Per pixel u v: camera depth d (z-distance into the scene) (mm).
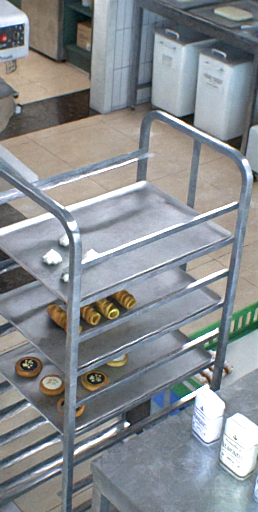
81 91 6756
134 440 2387
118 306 2562
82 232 2464
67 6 6968
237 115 5858
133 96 6433
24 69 7083
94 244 2414
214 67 5668
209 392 2362
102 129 6170
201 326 4265
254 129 5426
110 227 2498
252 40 5327
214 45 6070
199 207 5292
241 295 4518
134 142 6021
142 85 6447
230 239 2468
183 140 6108
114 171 5622
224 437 2271
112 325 2287
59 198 5264
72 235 2011
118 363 2671
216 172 5716
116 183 5482
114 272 2301
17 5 7478
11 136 5967
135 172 5631
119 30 6137
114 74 6305
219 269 4716
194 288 2461
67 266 2310
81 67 7133
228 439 2259
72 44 7192
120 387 2601
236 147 6074
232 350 3443
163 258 2377
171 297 2407
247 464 2254
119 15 6072
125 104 6523
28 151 5785
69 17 7050
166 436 2409
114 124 6259
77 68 7178
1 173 2184
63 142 5941
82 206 2583
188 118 6450
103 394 2405
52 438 3039
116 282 2262
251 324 3572
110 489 2275
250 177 2361
